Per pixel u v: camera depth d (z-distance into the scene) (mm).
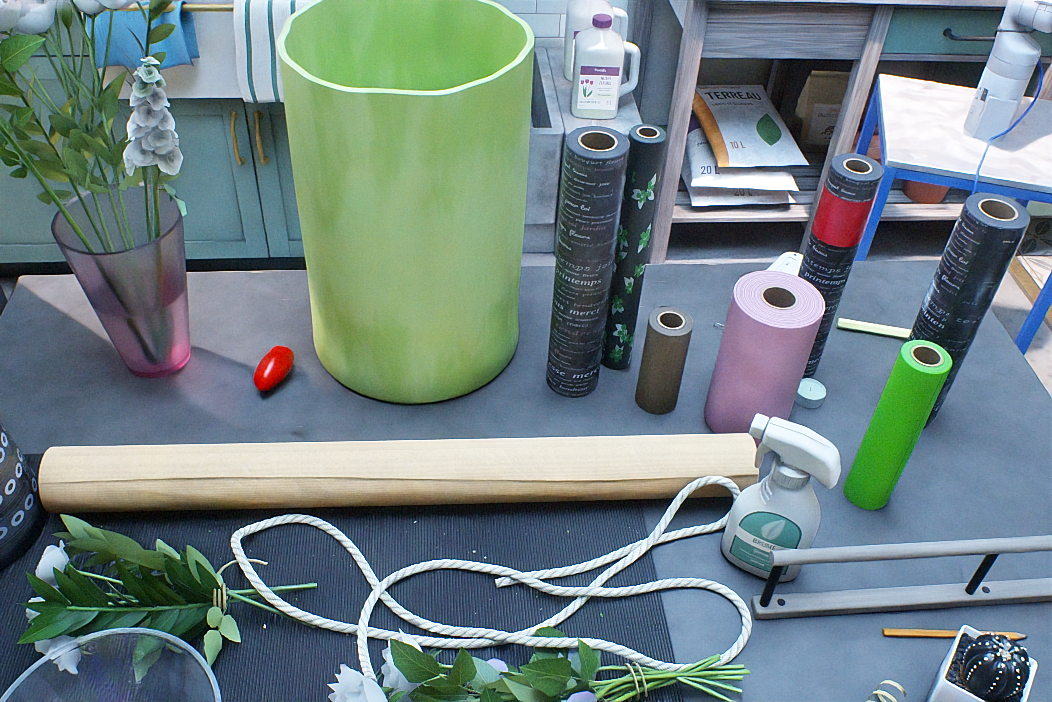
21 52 807
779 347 1027
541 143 2582
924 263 1428
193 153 2397
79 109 1043
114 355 1202
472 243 1024
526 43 1000
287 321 1264
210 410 1140
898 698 906
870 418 1182
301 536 1010
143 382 1169
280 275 1335
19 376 1166
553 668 828
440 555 1000
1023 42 1903
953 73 2955
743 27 2336
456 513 1042
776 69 3014
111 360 1195
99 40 2066
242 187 2467
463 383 1158
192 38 2121
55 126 1020
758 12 2313
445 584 975
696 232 2989
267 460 993
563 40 2948
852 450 1141
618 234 1093
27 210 2463
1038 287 2866
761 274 1073
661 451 1029
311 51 1049
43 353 1198
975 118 2018
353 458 1001
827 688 911
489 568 976
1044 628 970
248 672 893
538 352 1243
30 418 1117
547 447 1024
